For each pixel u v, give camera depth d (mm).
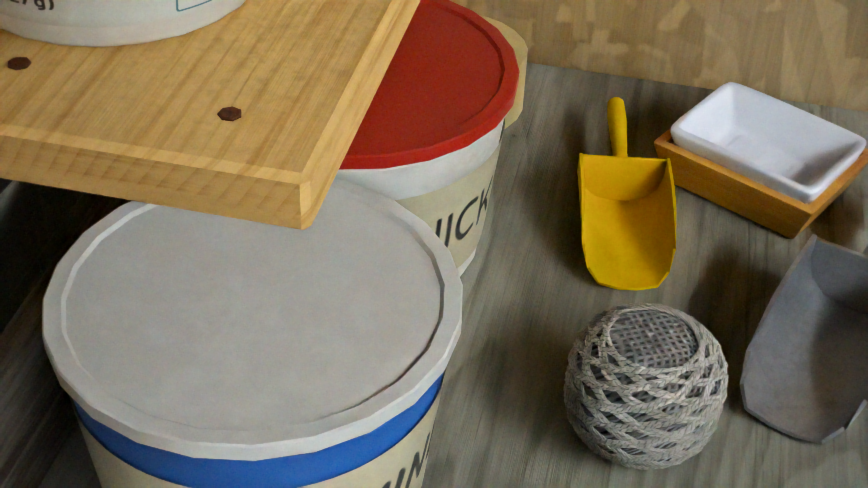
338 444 586
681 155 922
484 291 857
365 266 666
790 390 788
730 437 765
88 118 357
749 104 965
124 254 666
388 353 617
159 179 350
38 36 383
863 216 935
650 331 722
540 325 834
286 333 626
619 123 952
